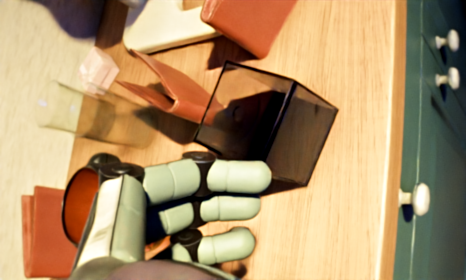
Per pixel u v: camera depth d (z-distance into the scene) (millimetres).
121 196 109
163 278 67
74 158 615
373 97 333
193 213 159
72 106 643
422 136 506
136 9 559
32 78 590
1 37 552
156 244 424
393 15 338
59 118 625
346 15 367
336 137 346
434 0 616
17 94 572
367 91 337
